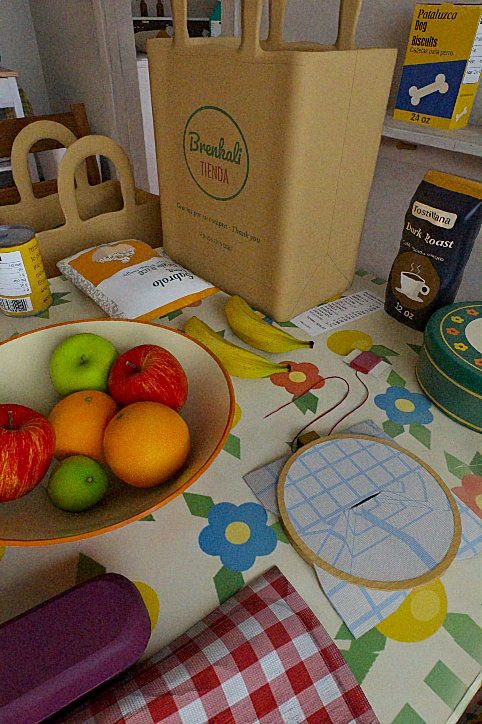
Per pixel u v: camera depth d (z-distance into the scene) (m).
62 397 0.492
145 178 2.496
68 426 0.395
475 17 0.866
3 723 0.260
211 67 0.564
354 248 0.702
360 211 0.666
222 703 0.287
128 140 2.334
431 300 0.623
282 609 0.340
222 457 0.465
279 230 0.588
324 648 0.324
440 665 0.320
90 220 0.867
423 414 0.521
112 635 0.294
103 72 2.163
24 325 0.651
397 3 1.066
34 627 0.297
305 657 0.316
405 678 0.313
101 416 0.404
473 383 0.472
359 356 0.593
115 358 0.457
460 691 0.308
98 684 0.290
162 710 0.276
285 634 0.323
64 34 2.350
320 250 0.646
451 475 0.453
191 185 0.688
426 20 0.939
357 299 0.728
